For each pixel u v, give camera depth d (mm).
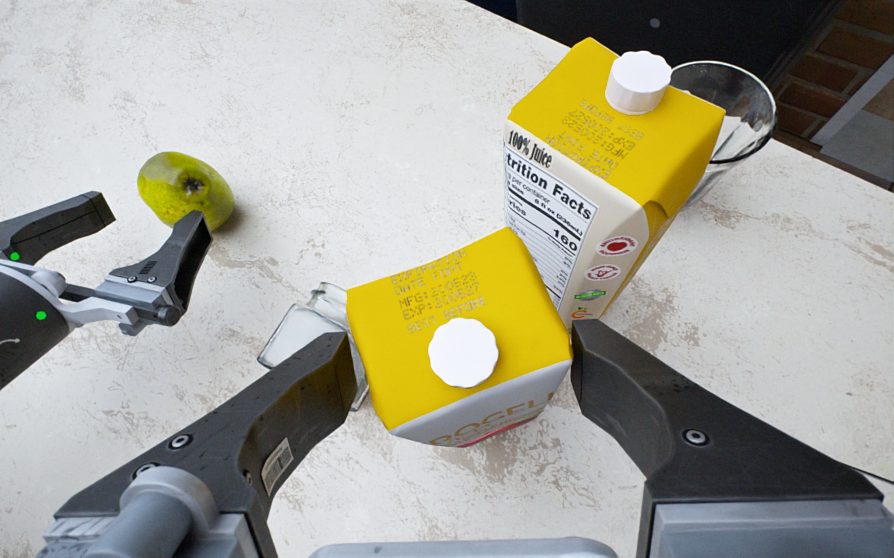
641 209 157
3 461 353
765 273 333
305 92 444
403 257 372
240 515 91
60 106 477
